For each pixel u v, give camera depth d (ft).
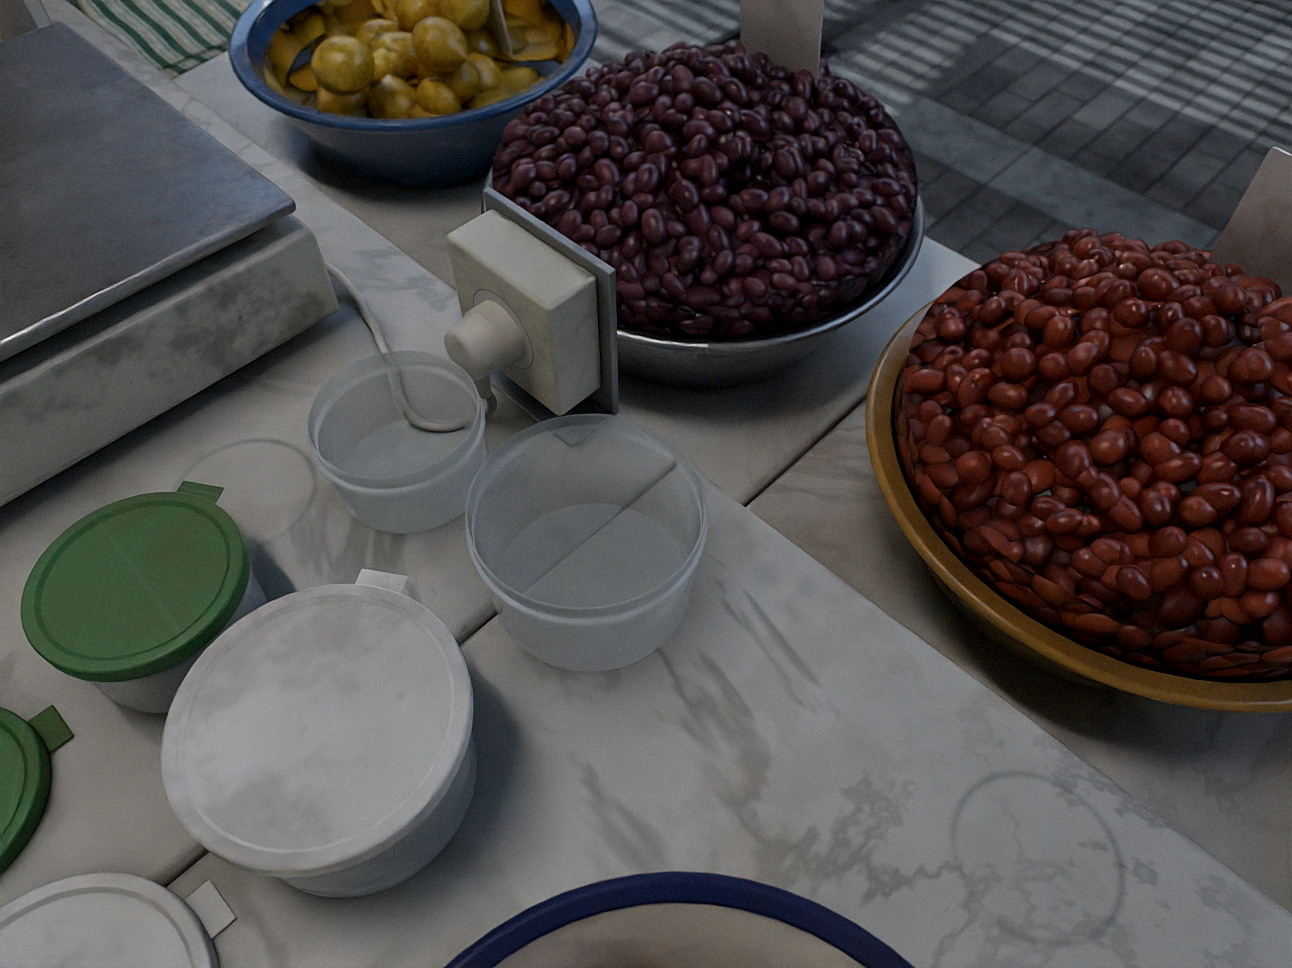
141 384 1.674
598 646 1.509
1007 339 1.763
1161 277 1.650
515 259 1.570
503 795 1.362
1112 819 1.348
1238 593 1.469
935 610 2.004
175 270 1.611
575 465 1.736
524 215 1.611
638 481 1.716
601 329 1.644
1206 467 1.524
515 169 2.142
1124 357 1.620
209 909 1.258
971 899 1.280
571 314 1.553
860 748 1.409
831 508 2.166
